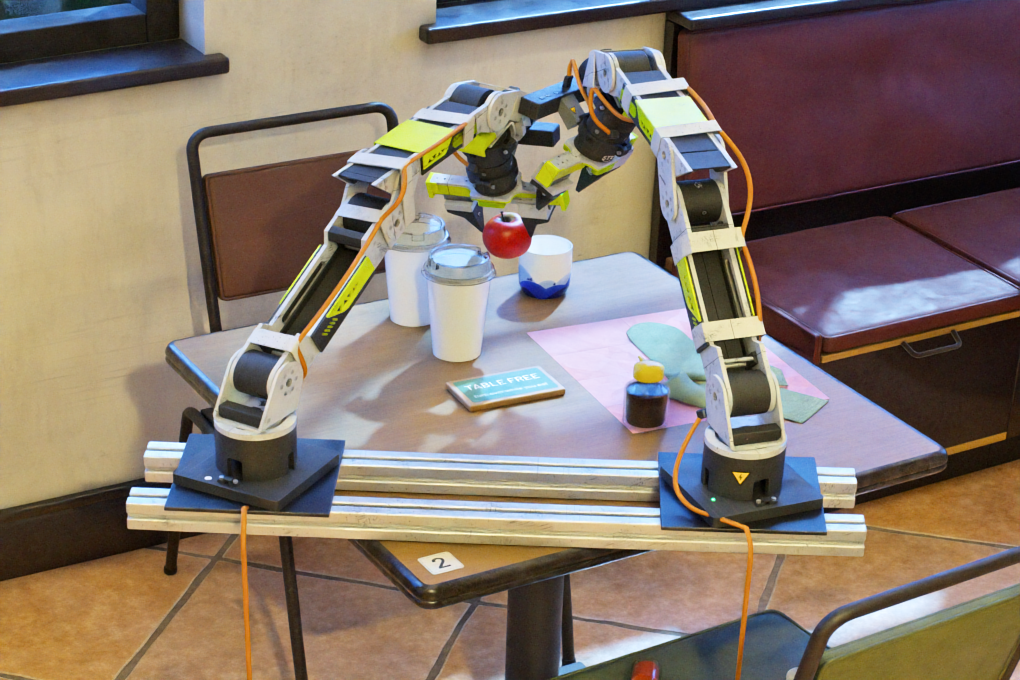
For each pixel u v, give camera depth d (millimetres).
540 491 2744
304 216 3535
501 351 3114
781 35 4050
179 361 3045
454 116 2823
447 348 3065
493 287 3306
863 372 3940
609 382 3044
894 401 4017
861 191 4293
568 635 3588
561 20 3830
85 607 3687
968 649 2474
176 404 3800
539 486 2744
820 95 4149
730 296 2711
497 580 2589
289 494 2613
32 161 3453
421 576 2570
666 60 4005
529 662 3172
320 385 2991
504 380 3010
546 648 3166
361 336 3133
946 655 2452
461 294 3015
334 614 3717
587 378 3052
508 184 2985
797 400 3019
